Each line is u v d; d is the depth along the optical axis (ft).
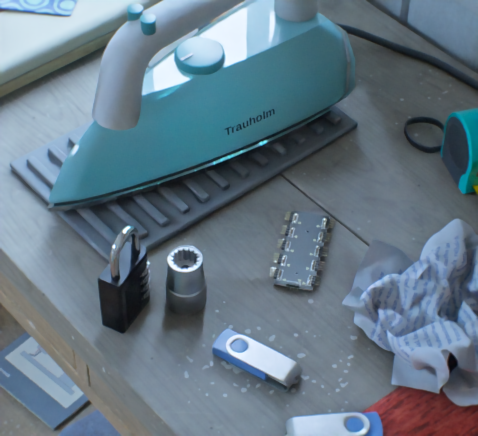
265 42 3.221
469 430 2.703
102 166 3.074
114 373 2.835
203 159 3.205
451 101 3.501
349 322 2.925
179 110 3.099
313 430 2.650
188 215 3.141
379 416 2.726
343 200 3.214
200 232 3.128
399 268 3.001
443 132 3.370
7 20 3.559
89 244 3.081
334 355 2.855
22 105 3.468
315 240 3.098
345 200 3.214
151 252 3.077
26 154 3.297
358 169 3.297
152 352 2.855
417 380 2.790
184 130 3.120
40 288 2.990
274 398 2.767
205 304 2.959
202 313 2.939
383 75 3.580
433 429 2.704
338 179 3.269
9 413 5.326
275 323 2.920
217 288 2.996
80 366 3.376
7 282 3.550
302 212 3.167
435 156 3.337
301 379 2.805
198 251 2.881
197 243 3.101
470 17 3.608
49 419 5.282
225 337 2.844
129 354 2.850
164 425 2.731
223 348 2.821
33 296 3.048
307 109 3.317
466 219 3.170
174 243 3.100
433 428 2.706
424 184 3.260
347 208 3.193
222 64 3.144
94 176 3.082
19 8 3.582
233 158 3.245
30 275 3.018
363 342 2.883
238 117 3.185
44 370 5.466
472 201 3.217
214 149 3.201
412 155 3.339
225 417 2.729
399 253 3.004
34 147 3.346
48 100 3.485
